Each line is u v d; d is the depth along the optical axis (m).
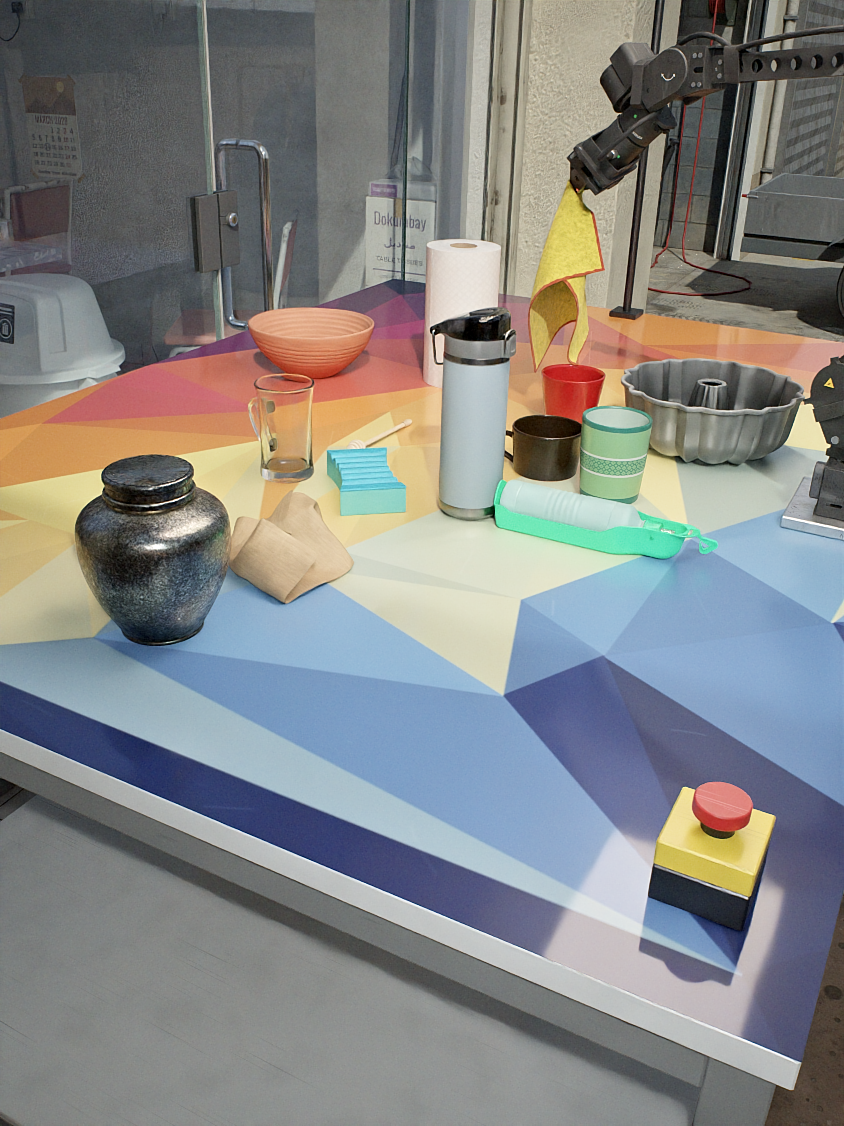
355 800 0.829
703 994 0.666
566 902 0.736
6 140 4.736
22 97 4.599
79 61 4.388
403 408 1.693
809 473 1.482
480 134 3.336
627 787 0.851
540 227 3.368
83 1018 1.390
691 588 1.162
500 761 0.878
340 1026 1.391
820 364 1.990
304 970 1.474
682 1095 1.309
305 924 1.550
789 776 0.868
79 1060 1.333
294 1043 1.365
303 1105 1.285
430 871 0.760
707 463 1.507
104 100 4.409
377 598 1.125
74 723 0.910
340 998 1.432
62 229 4.492
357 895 0.758
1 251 3.428
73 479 1.398
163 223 4.523
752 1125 0.675
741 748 0.901
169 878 1.627
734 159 7.299
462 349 1.209
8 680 0.967
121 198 4.571
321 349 1.740
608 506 1.230
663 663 1.021
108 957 1.484
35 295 2.946
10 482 1.384
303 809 0.818
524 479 1.435
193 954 1.494
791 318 6.043
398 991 1.445
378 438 1.537
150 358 4.858
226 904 1.582
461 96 3.264
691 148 7.640
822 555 1.245
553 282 1.528
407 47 2.960
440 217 3.457
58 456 1.471
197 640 1.039
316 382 1.806
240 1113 1.273
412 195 3.630
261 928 1.541
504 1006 1.426
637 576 1.185
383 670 0.999
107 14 4.237
